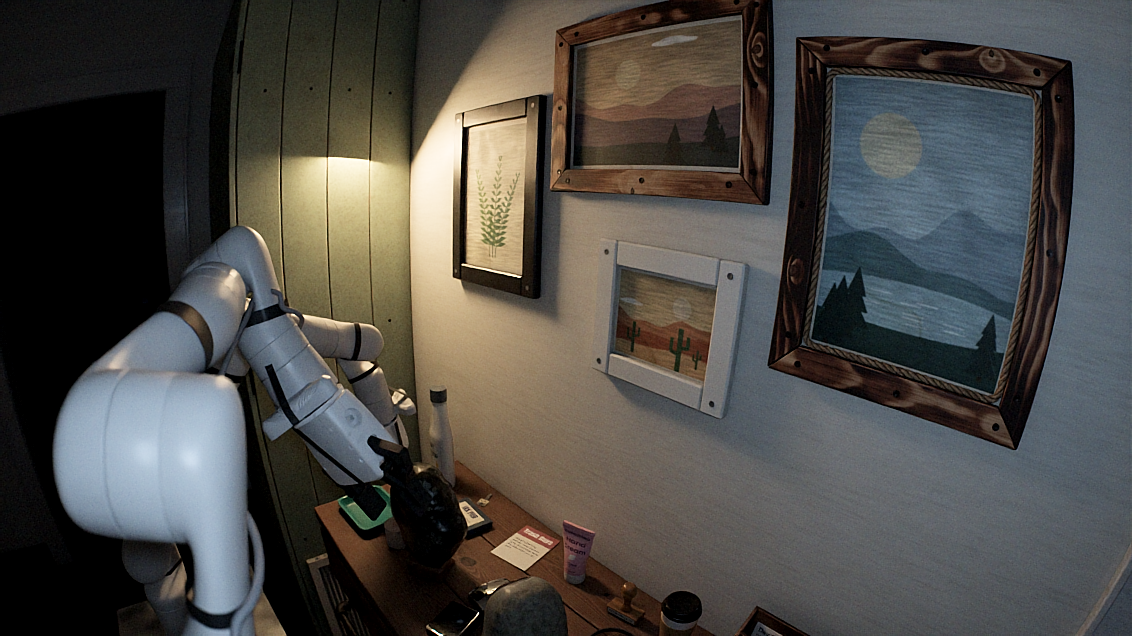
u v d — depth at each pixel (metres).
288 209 1.038
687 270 0.665
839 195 0.496
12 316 3.044
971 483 0.428
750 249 0.608
